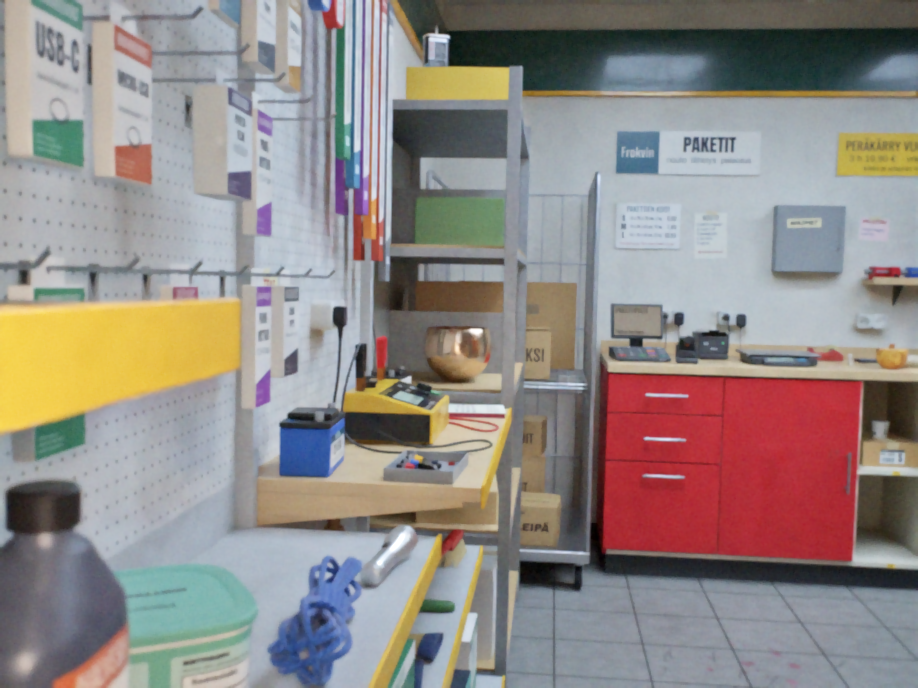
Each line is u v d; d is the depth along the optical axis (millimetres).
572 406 4473
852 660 3085
